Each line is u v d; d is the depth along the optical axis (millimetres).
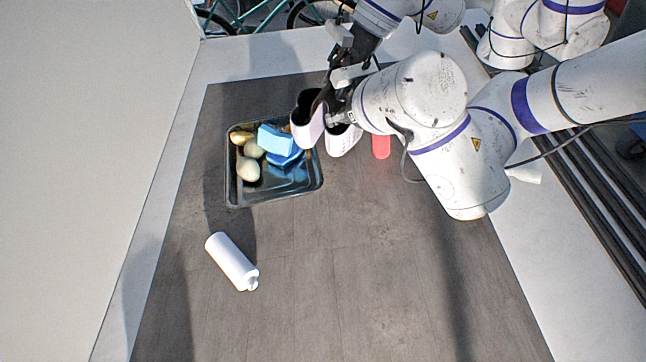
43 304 612
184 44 1362
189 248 854
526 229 842
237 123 1105
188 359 688
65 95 724
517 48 1191
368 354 677
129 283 802
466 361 660
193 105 1241
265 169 1015
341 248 832
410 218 879
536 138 1013
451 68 436
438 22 779
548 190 916
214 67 1403
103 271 767
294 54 1439
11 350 547
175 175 1019
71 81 746
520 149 1019
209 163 1044
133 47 1001
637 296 720
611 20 3120
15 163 594
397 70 434
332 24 729
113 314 756
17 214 586
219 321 733
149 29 1105
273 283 783
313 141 822
